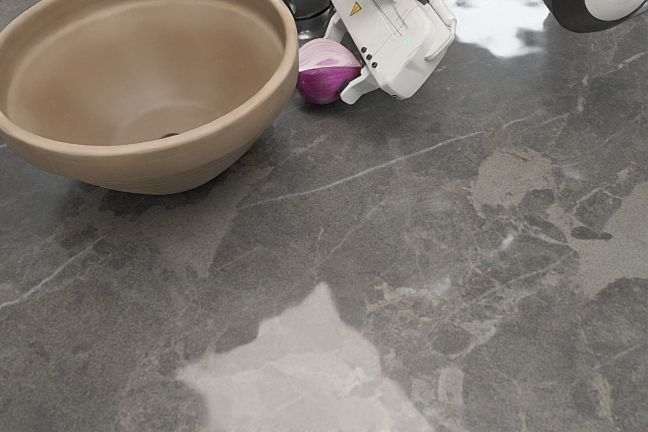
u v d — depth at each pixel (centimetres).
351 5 66.0
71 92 63.4
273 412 46.1
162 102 68.5
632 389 46.2
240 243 56.7
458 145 64.0
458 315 50.9
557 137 64.2
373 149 64.0
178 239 57.3
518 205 58.4
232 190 61.0
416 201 59.2
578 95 68.4
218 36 66.4
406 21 58.3
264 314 51.7
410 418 45.4
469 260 54.4
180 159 48.3
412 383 47.2
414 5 58.3
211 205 59.8
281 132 66.3
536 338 49.3
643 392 46.0
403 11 59.1
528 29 76.9
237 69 65.9
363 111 68.0
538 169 61.3
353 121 67.0
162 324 51.4
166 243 57.0
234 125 49.0
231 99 66.3
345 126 66.5
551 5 55.3
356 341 49.7
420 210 58.4
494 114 66.9
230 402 46.8
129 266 55.4
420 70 57.9
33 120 57.4
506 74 71.3
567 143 63.5
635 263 53.6
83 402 47.2
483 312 51.0
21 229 58.8
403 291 52.6
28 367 49.3
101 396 47.5
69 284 54.4
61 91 62.5
